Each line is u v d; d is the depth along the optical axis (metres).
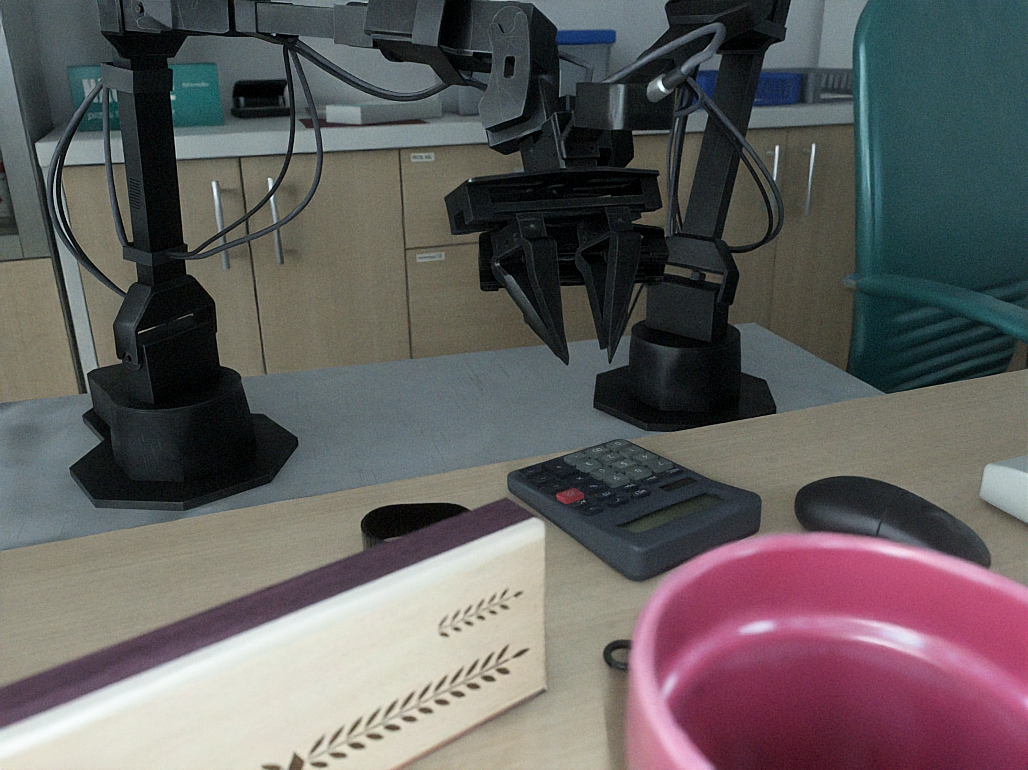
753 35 0.924
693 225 0.973
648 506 0.541
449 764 0.375
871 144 1.272
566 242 0.704
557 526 0.553
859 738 0.312
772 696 0.312
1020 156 1.454
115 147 1.432
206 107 1.629
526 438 0.932
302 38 1.898
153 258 0.792
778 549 0.301
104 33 0.694
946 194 1.366
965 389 0.764
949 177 1.364
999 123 1.416
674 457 0.648
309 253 1.619
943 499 0.583
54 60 1.754
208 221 1.539
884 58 1.259
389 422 0.976
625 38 2.149
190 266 1.554
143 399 0.826
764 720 0.313
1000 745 0.278
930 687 0.296
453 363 1.153
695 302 0.962
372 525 0.534
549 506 0.556
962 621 0.290
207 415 0.828
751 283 1.987
